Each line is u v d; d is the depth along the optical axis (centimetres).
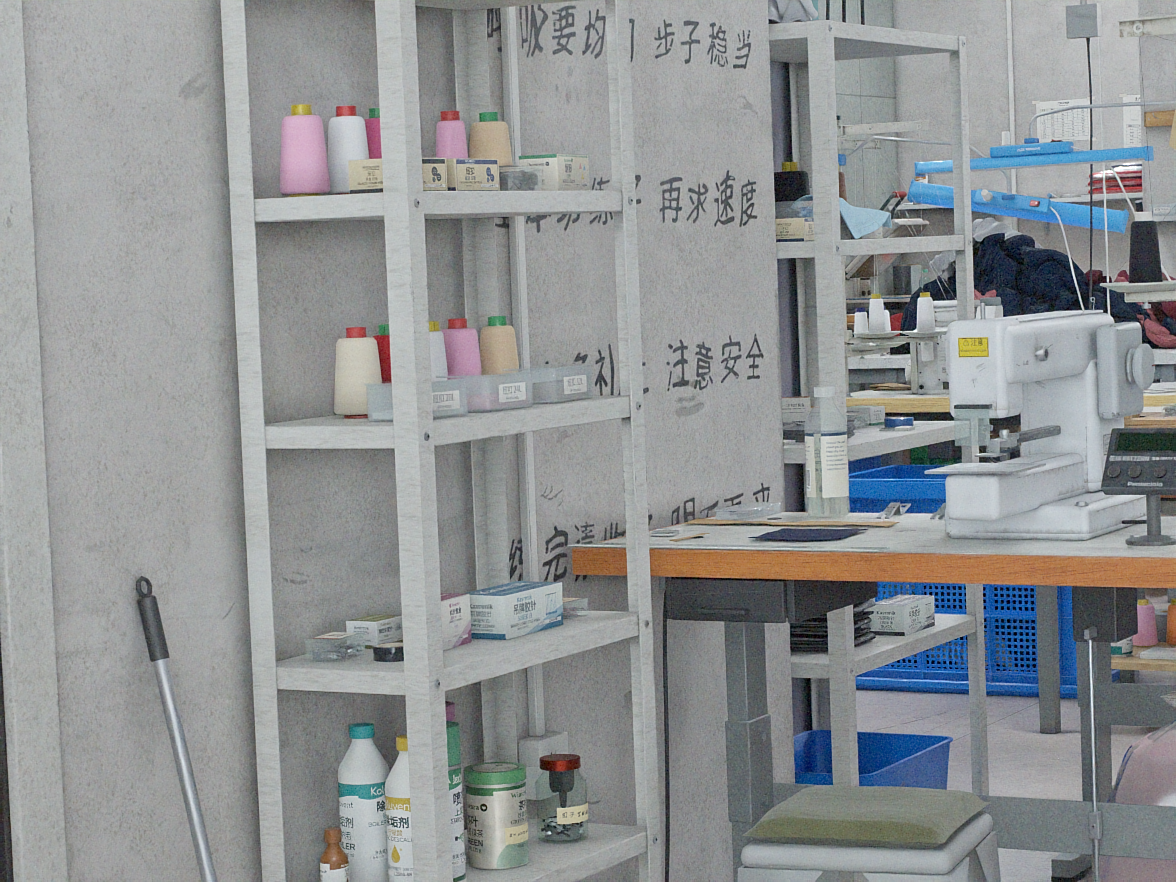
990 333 400.1
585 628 383.4
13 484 320.0
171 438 347.8
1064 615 740.2
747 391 487.4
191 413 351.3
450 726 366.4
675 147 464.3
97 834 335.3
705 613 418.2
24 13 324.3
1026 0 1491.1
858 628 532.8
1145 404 758.0
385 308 389.3
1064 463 422.4
